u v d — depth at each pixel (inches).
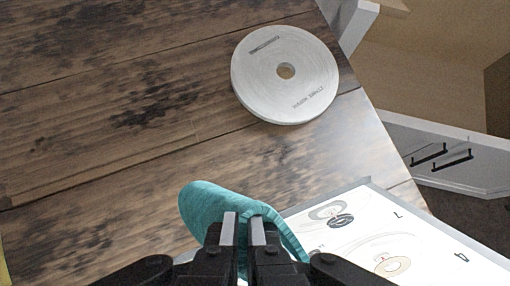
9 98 17.43
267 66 18.93
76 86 18.12
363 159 18.82
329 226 15.09
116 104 18.06
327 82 19.07
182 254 15.32
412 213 14.45
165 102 18.46
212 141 18.05
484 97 53.74
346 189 17.49
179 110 18.41
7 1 19.32
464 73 54.86
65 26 19.25
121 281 3.32
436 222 13.50
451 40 50.56
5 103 17.32
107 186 16.58
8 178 16.12
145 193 16.70
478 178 42.39
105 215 16.12
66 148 16.94
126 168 17.08
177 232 16.27
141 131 17.74
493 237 52.37
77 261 15.31
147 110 18.17
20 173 16.27
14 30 18.76
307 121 18.59
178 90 18.80
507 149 32.06
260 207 5.34
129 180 16.81
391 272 11.62
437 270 11.19
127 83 18.55
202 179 17.29
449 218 52.49
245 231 5.21
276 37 19.66
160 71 19.06
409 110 51.12
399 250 12.52
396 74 53.06
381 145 19.26
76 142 17.11
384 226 14.08
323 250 13.65
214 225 5.31
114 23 19.73
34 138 16.91
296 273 3.53
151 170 17.12
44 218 15.73
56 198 16.09
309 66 19.28
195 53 19.74
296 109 18.24
